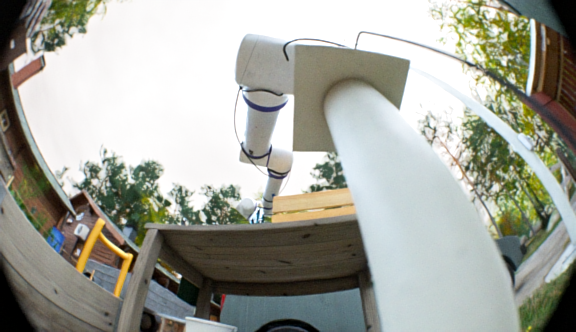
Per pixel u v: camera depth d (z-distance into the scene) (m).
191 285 0.914
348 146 0.238
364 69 0.336
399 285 0.103
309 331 1.368
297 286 0.955
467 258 0.078
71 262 3.522
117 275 1.785
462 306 0.059
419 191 0.133
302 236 0.661
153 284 1.864
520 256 0.925
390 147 0.180
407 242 0.116
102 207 12.613
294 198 0.788
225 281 1.012
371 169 0.183
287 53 0.448
